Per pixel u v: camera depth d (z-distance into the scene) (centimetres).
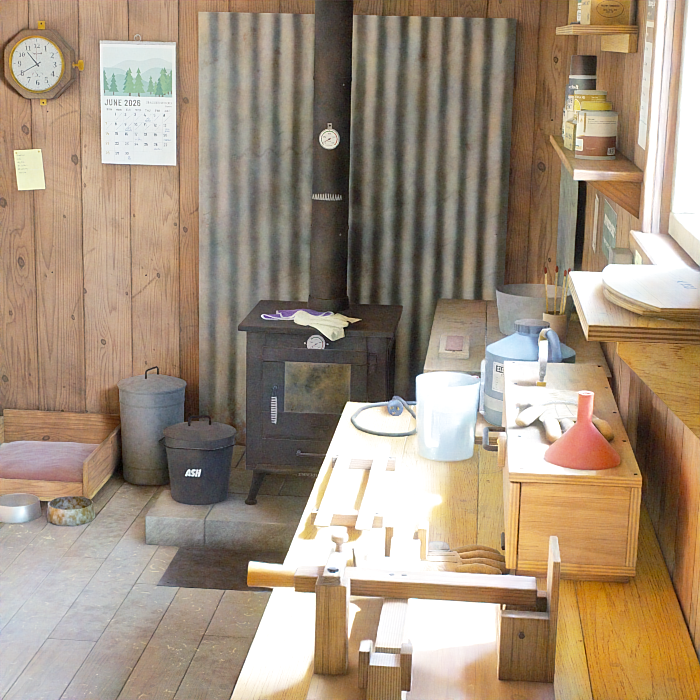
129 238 531.8
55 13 516.1
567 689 177.1
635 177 273.5
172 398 519.1
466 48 501.3
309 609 200.0
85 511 481.2
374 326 459.5
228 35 507.3
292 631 192.4
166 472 524.6
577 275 175.6
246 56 508.6
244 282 526.8
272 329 455.4
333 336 451.9
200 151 518.7
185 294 534.4
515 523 204.2
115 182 527.6
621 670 182.9
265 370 459.1
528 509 203.5
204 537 461.8
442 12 503.2
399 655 159.9
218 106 514.7
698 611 190.3
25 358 545.9
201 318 532.1
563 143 346.6
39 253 536.3
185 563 447.1
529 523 204.0
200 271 528.4
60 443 534.5
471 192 512.0
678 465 214.3
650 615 200.7
